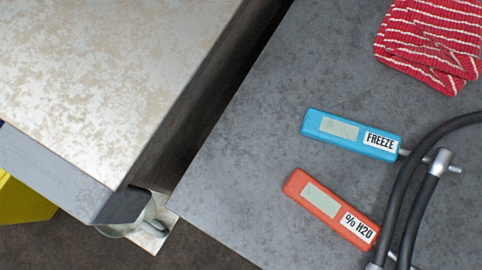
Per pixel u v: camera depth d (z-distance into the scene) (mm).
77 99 351
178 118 399
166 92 351
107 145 340
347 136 407
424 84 439
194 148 541
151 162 395
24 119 347
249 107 436
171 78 355
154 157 395
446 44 428
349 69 445
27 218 1137
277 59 449
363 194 410
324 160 420
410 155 396
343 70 445
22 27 369
